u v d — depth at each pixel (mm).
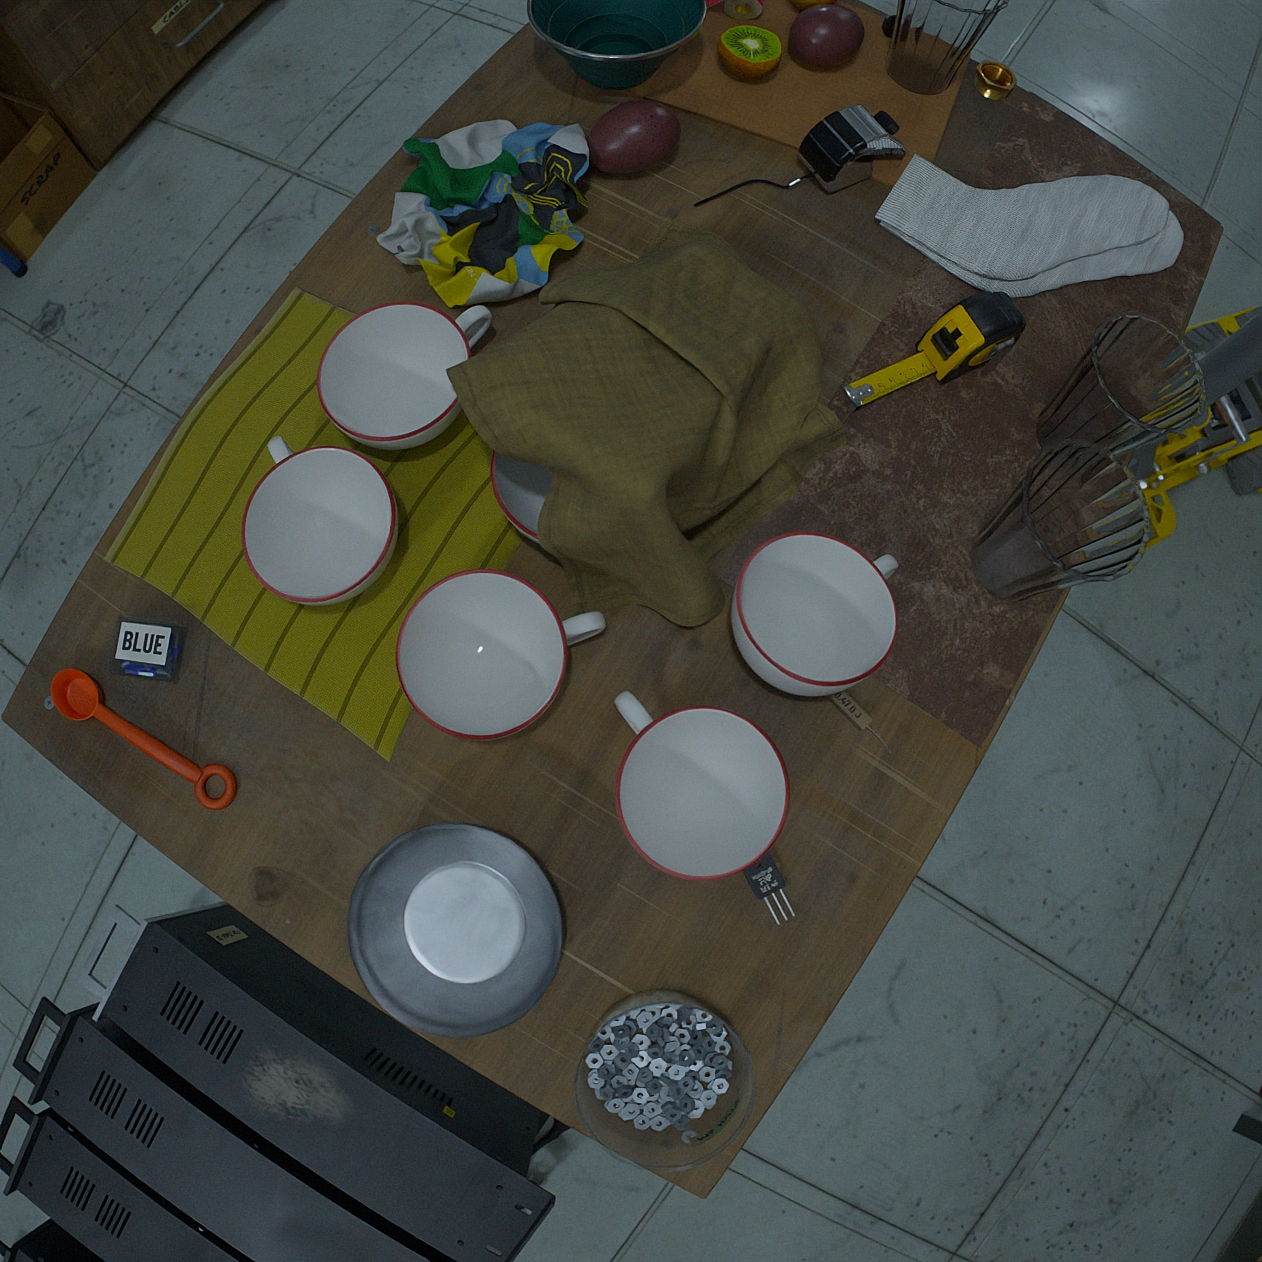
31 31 1083
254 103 1584
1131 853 1524
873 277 703
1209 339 1474
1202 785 1538
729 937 660
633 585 658
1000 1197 1470
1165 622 1559
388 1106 983
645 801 648
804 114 710
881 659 608
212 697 660
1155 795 1533
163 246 1552
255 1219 968
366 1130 983
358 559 661
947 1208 1466
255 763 658
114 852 1464
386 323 640
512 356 547
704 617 651
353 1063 1001
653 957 657
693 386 575
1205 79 1685
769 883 658
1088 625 1552
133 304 1541
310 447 676
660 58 641
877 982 1493
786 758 671
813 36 666
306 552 660
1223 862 1529
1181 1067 1497
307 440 676
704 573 620
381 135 1584
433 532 674
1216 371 1077
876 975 1494
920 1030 1489
